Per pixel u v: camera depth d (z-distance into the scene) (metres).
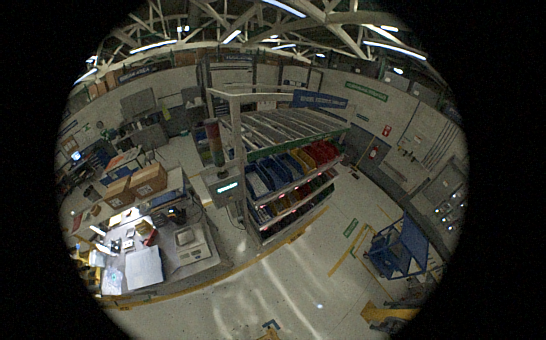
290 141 0.772
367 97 2.066
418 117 1.136
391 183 2.204
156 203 0.994
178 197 1.102
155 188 0.607
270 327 0.779
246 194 0.955
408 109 1.286
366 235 1.656
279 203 1.241
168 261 0.669
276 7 0.729
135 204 0.539
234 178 0.632
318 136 0.920
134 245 0.666
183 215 0.974
